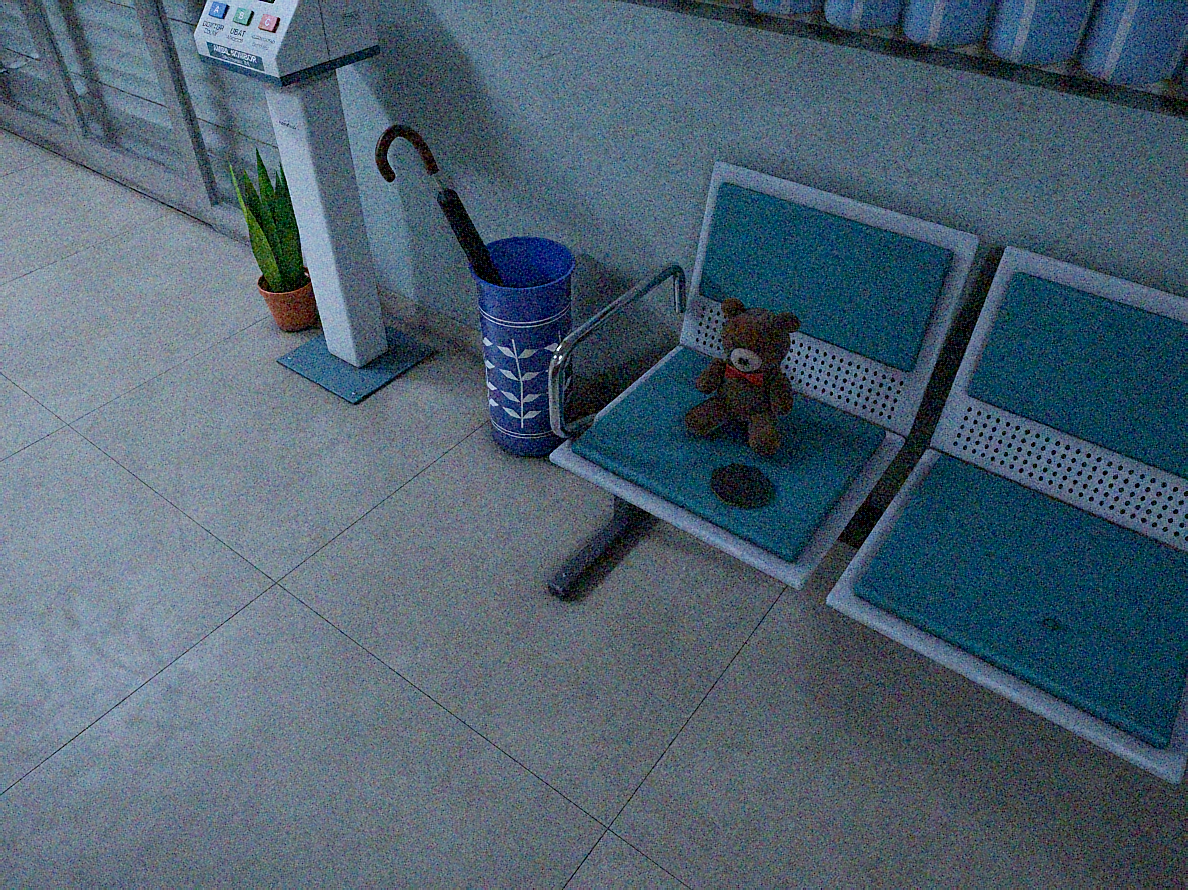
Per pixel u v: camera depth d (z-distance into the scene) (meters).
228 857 1.402
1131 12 1.060
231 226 2.984
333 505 2.022
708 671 1.679
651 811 1.466
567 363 2.023
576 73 1.737
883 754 1.545
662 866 1.396
